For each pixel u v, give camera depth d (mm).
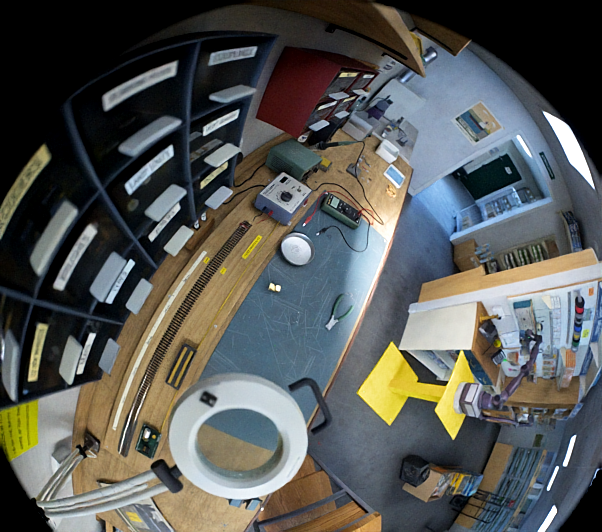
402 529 1842
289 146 562
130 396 391
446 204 2922
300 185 571
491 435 3223
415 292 2098
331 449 1530
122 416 369
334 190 731
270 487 196
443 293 1790
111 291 178
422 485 1633
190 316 484
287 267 617
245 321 554
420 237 2297
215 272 519
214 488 170
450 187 3283
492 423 3191
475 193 3861
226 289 527
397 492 1801
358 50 222
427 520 2113
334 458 1532
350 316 685
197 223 461
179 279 479
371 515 543
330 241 687
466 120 921
